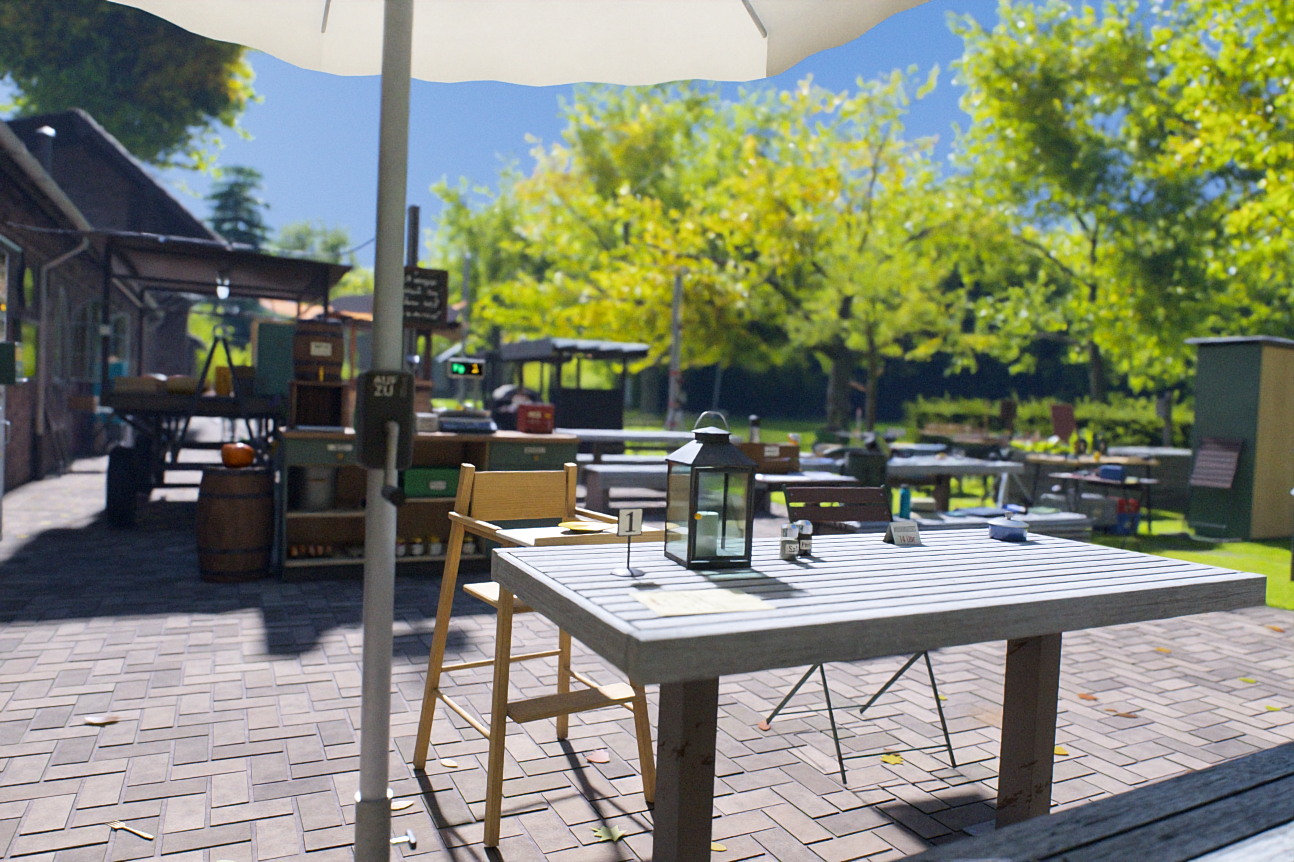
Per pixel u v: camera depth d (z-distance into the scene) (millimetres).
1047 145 38758
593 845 2077
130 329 18057
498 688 2084
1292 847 1289
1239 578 1860
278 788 2301
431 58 2534
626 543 2084
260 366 6328
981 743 2833
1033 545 2238
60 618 3839
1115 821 1362
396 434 1307
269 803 2210
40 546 5458
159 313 19195
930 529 5067
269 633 3760
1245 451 7935
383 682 1384
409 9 1353
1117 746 2838
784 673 3508
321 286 7096
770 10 2360
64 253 9000
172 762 2430
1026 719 2082
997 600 1542
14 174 6363
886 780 2517
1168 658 3934
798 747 2736
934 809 2333
